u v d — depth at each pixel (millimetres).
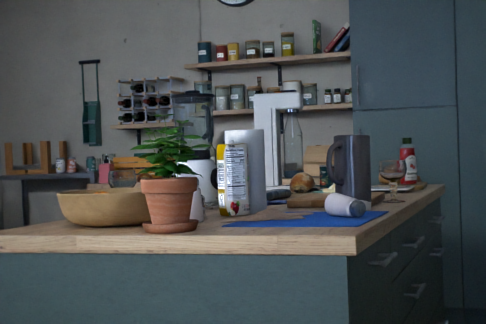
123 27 5768
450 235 4454
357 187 2035
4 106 6138
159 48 5677
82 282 1712
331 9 5245
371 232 1661
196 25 5574
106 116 5841
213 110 5323
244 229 1697
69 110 5945
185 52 5610
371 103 4576
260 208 2144
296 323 1552
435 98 4454
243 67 5421
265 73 5415
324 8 5261
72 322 1724
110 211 1820
